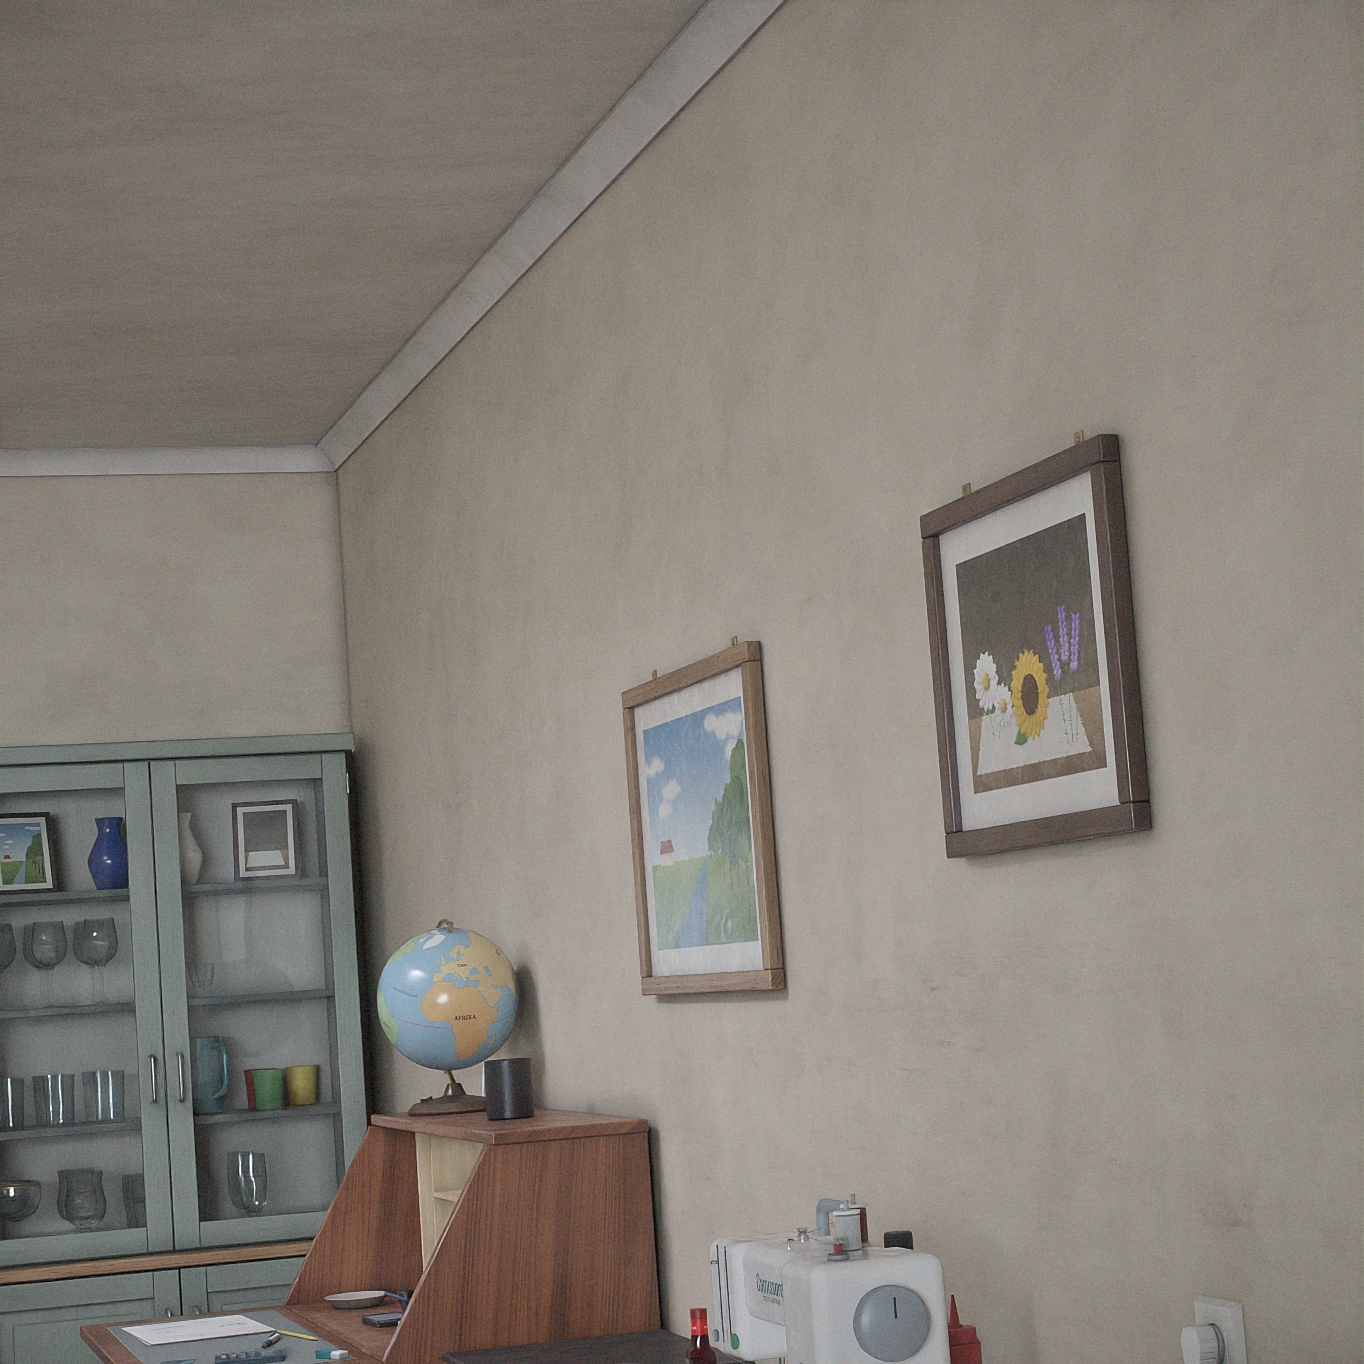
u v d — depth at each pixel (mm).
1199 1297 2708
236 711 6630
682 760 4185
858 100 3450
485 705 5406
